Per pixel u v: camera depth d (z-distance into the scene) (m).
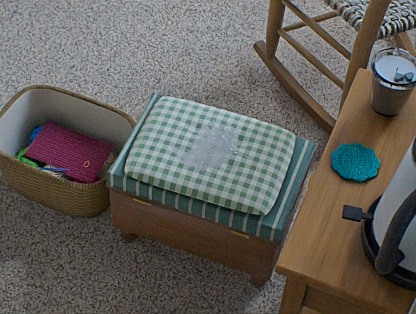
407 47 2.474
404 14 2.043
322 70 2.208
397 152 1.472
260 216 1.805
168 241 1.963
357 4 2.074
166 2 2.600
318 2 2.645
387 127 1.506
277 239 1.813
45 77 2.392
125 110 2.324
